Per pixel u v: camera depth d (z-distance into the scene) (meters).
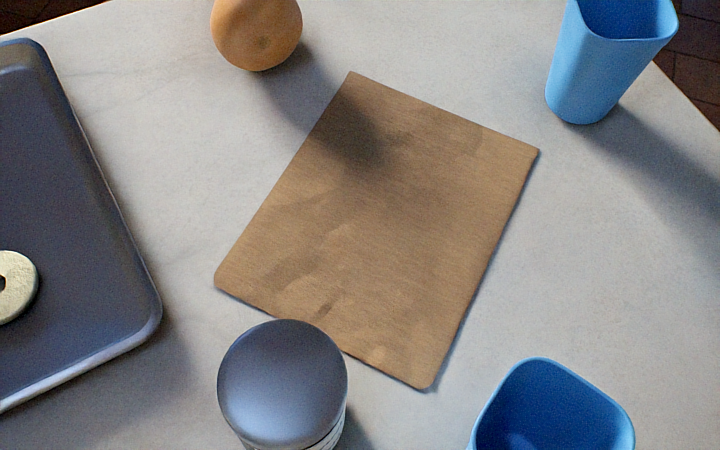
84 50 0.532
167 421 0.397
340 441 0.395
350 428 0.399
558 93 0.494
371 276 0.446
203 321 0.428
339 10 0.564
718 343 0.433
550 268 0.455
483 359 0.422
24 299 0.420
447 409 0.406
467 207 0.474
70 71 0.521
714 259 0.463
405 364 0.417
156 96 0.513
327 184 0.479
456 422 0.403
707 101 1.697
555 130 0.511
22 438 0.389
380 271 0.448
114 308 0.428
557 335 0.432
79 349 0.414
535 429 0.380
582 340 0.431
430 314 0.434
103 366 0.411
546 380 0.334
